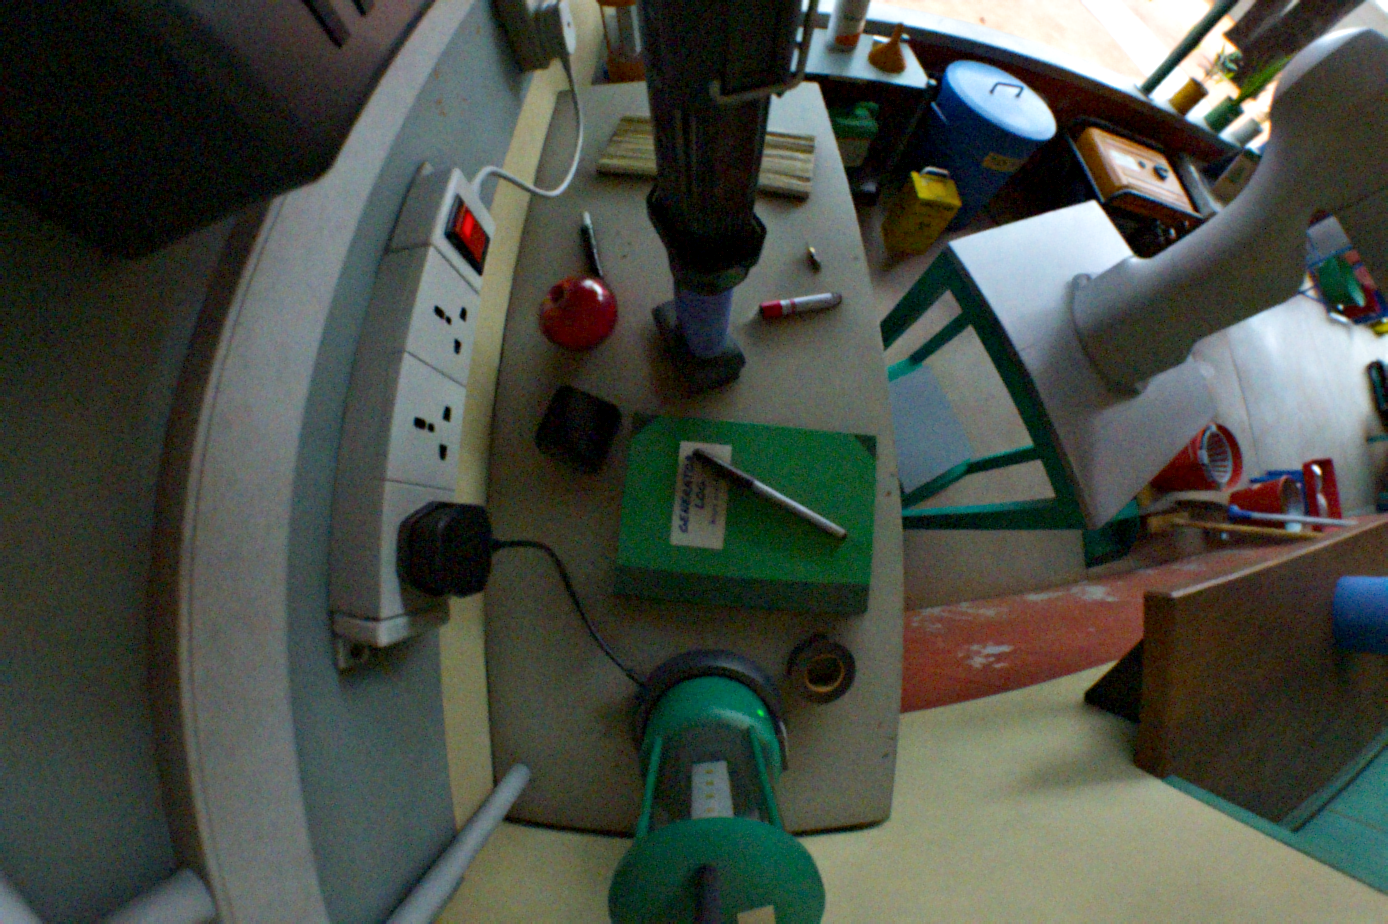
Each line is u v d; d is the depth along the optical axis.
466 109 0.233
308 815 0.103
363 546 0.147
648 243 0.383
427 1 0.069
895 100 1.166
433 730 0.202
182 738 0.058
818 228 0.382
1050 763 0.289
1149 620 0.262
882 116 1.247
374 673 0.164
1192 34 0.575
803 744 0.286
